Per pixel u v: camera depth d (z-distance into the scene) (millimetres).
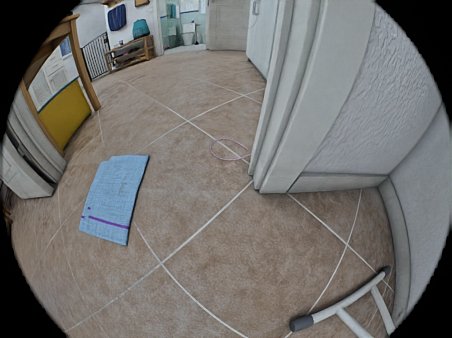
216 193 324
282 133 189
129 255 227
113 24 791
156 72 939
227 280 221
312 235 270
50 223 199
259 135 246
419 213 122
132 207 283
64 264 149
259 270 233
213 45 1585
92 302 124
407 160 195
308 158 217
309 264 233
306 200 320
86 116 551
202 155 385
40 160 184
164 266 227
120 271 201
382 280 152
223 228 281
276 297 198
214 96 589
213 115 495
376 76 77
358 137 178
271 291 206
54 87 577
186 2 1642
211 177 347
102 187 307
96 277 172
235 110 520
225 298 199
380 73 70
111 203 285
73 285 125
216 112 508
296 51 97
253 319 171
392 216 250
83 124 528
